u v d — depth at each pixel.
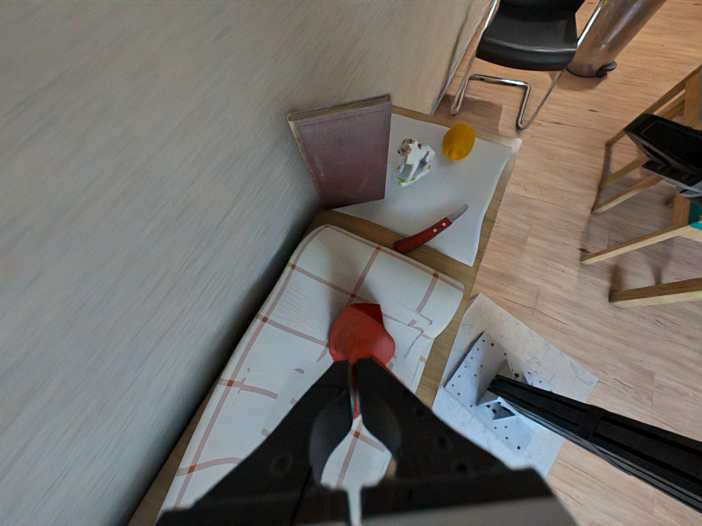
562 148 1.480
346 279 0.395
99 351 0.240
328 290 0.408
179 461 0.395
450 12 0.974
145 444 0.357
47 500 0.255
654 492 0.908
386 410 0.083
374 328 0.244
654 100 1.556
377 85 0.600
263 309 0.399
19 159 0.148
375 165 0.427
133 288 0.245
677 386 1.017
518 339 0.698
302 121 0.318
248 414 0.378
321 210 0.544
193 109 0.228
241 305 0.440
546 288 1.195
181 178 0.244
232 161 0.292
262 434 0.383
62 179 0.168
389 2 0.487
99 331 0.232
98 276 0.212
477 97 1.683
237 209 0.333
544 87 1.668
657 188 1.339
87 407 0.252
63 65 0.149
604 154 1.442
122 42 0.168
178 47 0.198
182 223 0.265
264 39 0.266
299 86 0.346
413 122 0.616
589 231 1.282
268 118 0.317
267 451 0.068
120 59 0.170
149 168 0.214
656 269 1.188
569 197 1.360
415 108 1.102
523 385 0.540
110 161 0.188
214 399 0.346
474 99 1.678
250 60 0.261
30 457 0.223
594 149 1.460
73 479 0.272
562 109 1.588
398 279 0.386
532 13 1.264
